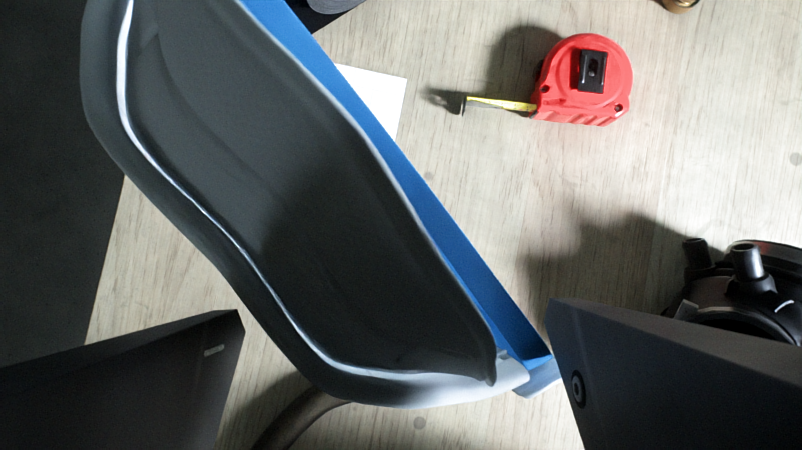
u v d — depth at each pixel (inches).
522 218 15.28
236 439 14.30
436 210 4.96
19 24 41.42
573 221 15.39
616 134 15.66
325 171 2.61
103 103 3.75
